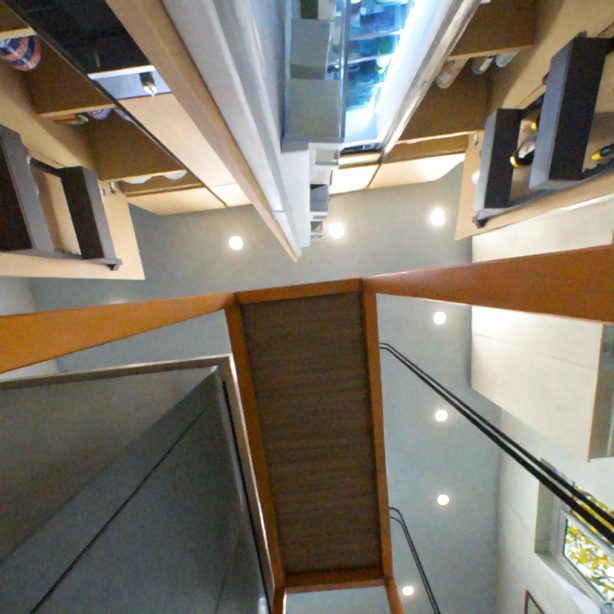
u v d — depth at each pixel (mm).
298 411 485
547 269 89
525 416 1589
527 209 1014
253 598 459
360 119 1247
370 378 443
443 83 1148
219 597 341
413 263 1976
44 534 146
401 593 2650
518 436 2059
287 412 486
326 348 460
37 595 139
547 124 775
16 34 724
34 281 2004
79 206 1057
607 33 746
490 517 2457
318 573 558
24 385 466
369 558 557
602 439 1239
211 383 390
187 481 295
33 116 1006
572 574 1854
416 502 2422
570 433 1307
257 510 521
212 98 215
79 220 1068
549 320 1350
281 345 459
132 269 1471
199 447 331
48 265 998
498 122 994
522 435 2015
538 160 804
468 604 2680
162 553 240
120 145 1272
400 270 1987
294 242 937
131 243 1485
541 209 952
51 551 149
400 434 2276
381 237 1937
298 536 545
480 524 2473
